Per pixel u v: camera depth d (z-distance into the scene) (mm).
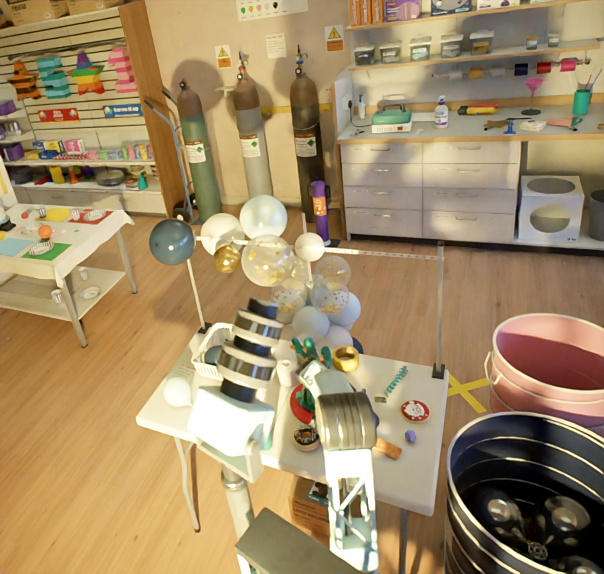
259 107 4536
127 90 5109
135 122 5493
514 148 3369
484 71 3674
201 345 2217
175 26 4773
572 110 3447
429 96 4015
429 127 3748
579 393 1802
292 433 1830
